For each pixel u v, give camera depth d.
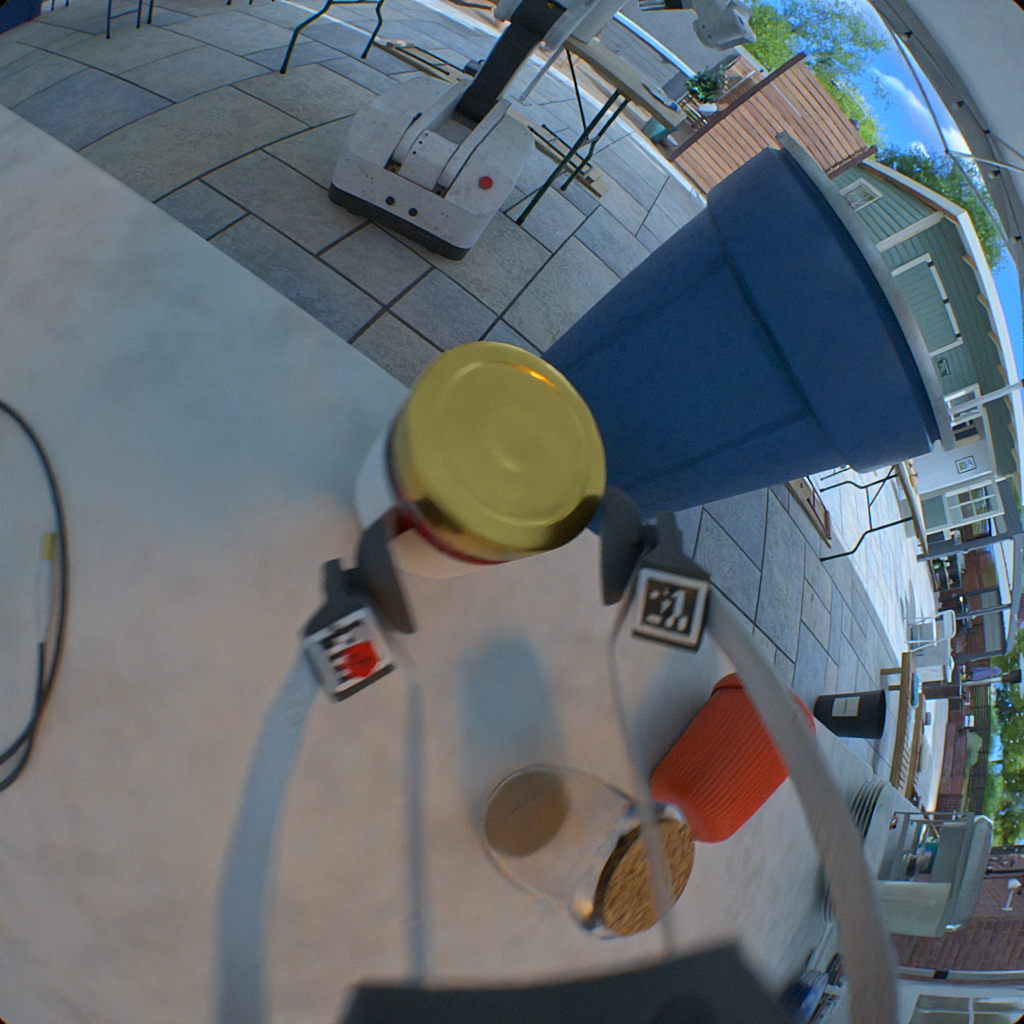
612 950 0.205
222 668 0.152
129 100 0.686
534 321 1.420
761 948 0.294
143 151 0.737
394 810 0.173
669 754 0.250
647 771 0.261
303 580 0.182
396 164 0.976
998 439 3.806
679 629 0.102
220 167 0.898
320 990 0.115
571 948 0.192
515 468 0.132
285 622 0.173
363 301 1.077
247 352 0.189
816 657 2.099
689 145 3.014
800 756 0.055
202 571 0.158
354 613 0.103
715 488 0.727
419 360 1.130
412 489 0.121
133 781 0.114
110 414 0.144
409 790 0.060
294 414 0.197
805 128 2.332
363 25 1.497
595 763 0.240
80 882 0.077
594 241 1.825
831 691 2.180
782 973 0.312
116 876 0.090
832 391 0.440
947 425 0.370
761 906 0.305
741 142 2.785
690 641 0.101
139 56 0.682
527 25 0.678
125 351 0.151
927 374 0.337
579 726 0.241
